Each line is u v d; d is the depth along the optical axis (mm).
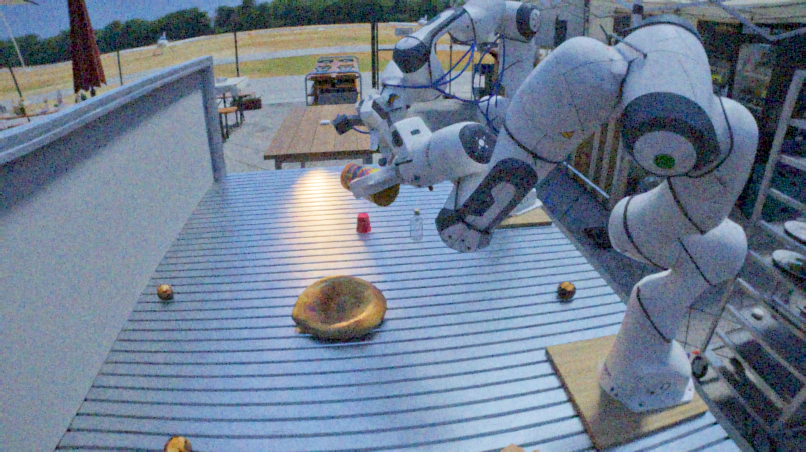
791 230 1383
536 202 1559
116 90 887
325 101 4887
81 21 4837
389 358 897
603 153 3658
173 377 819
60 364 660
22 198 594
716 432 655
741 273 2716
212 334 942
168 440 634
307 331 947
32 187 621
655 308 659
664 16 417
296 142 2677
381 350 919
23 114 5073
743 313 1629
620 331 753
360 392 810
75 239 759
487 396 800
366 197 928
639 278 2722
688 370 713
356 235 1382
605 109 451
